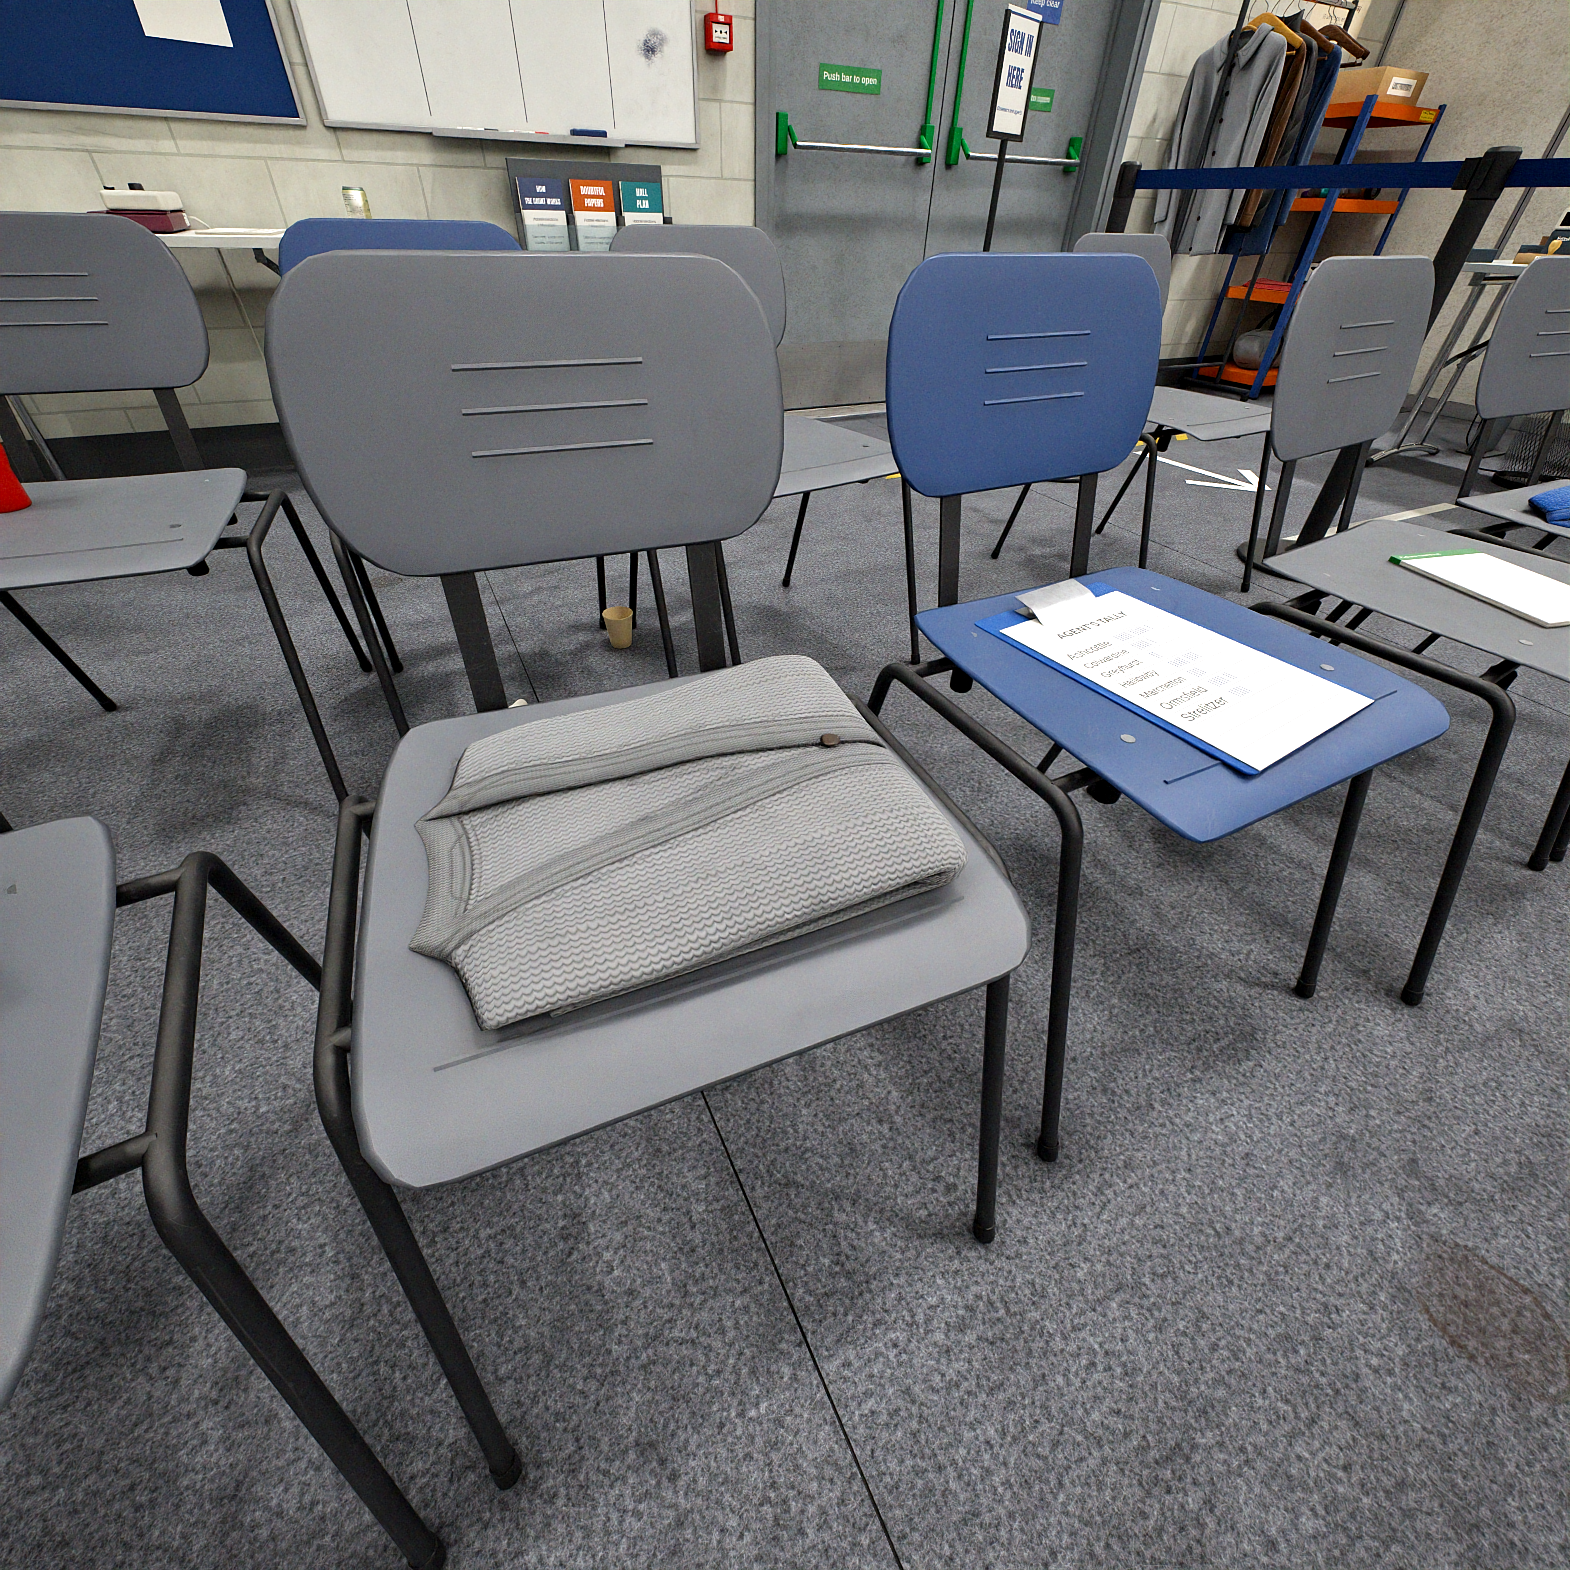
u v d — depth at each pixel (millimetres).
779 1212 739
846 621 1802
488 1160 363
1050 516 2468
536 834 501
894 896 475
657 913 428
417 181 2434
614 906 433
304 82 2197
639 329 585
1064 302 776
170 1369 629
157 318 1109
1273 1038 910
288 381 516
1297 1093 853
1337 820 1246
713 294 595
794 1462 592
